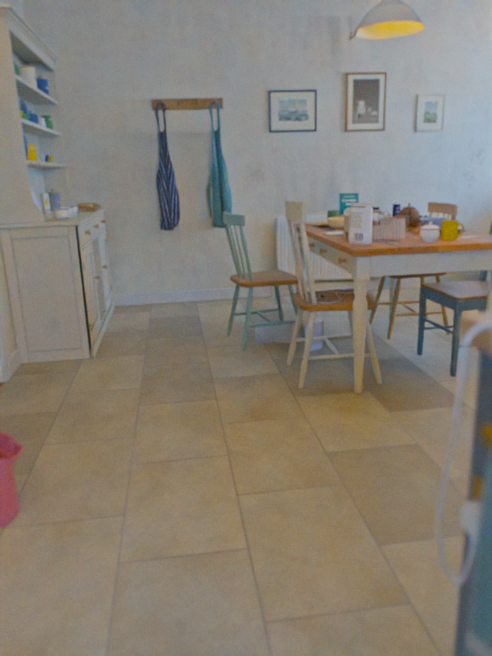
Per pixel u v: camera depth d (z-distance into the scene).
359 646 1.357
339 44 4.678
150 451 2.351
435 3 4.691
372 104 4.829
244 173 4.858
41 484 2.127
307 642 1.374
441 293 3.094
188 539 1.777
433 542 1.723
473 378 3.030
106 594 1.555
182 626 1.436
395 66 4.785
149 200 4.813
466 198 5.185
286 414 2.663
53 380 3.218
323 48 4.669
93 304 3.822
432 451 2.271
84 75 4.486
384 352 3.505
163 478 2.139
